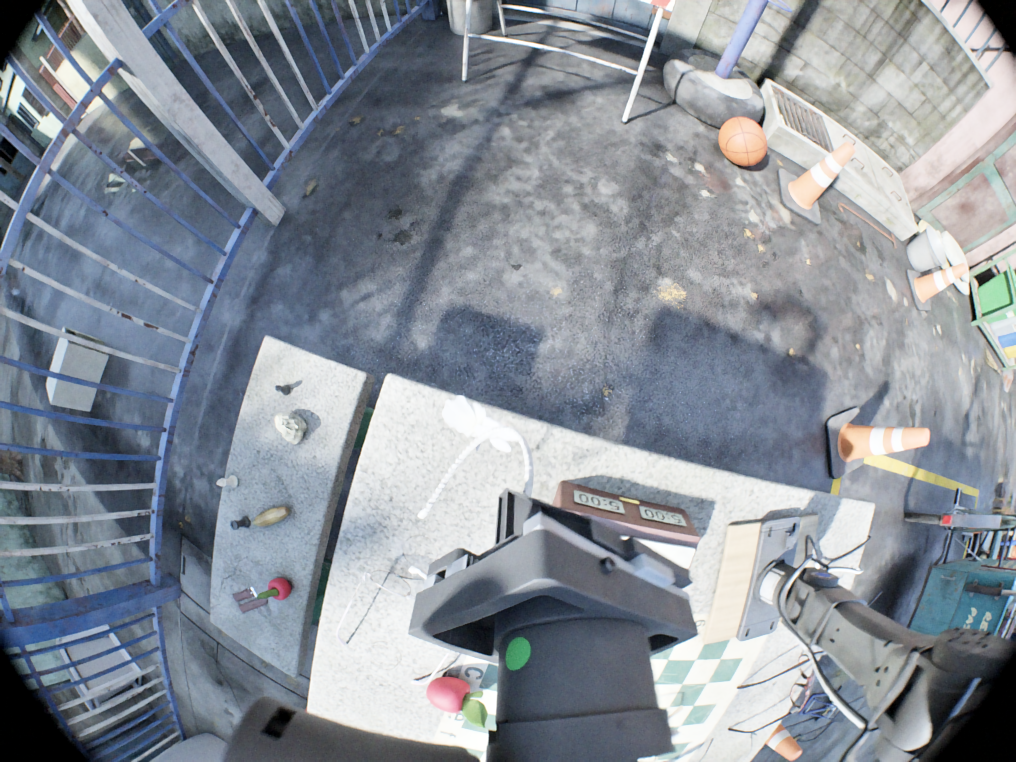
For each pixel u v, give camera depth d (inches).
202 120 27.22
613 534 4.91
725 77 49.65
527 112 55.20
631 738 2.17
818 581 9.64
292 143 47.05
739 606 13.87
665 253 49.33
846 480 41.72
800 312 47.77
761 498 15.50
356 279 48.27
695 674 13.27
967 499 37.33
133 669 27.77
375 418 16.44
